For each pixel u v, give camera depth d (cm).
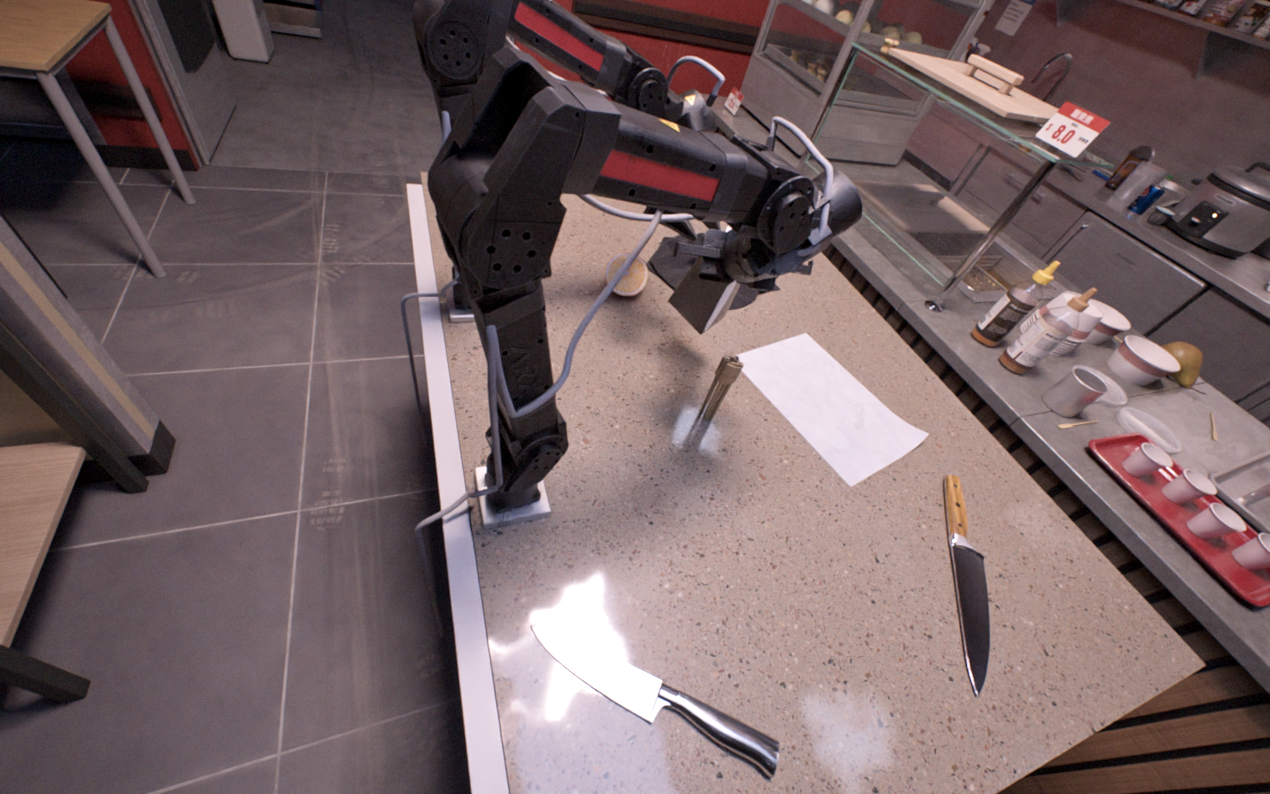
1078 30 267.7
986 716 56.3
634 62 62.3
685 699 49.6
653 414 75.6
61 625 115.5
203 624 121.5
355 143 288.6
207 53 251.3
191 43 227.7
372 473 156.9
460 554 55.7
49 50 143.6
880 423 85.7
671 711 49.7
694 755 47.7
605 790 44.5
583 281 94.2
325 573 135.0
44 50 143.0
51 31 151.1
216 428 155.4
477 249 29.4
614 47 60.2
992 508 78.2
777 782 47.7
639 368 81.7
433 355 74.2
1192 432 104.0
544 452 50.7
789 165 41.9
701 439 74.4
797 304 105.4
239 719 111.4
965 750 53.4
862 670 56.7
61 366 110.0
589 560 58.2
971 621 63.1
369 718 116.6
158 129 199.5
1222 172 195.0
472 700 47.0
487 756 44.5
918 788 50.0
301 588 131.3
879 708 54.3
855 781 49.2
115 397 124.9
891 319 120.4
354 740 113.4
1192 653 68.2
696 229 117.6
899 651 59.2
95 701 108.2
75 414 115.1
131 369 162.4
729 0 256.5
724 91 291.5
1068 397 95.0
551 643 51.3
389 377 183.1
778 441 77.6
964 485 80.2
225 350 175.2
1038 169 92.9
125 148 223.7
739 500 68.6
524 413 44.5
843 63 142.1
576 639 52.2
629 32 253.0
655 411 76.1
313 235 226.5
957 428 89.5
